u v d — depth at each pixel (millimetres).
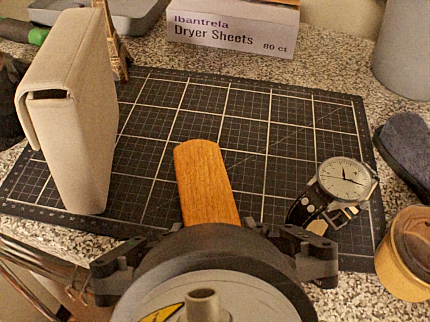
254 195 328
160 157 351
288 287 116
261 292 103
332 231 307
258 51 487
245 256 115
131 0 578
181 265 115
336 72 474
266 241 150
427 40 379
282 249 233
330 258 185
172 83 430
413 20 376
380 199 332
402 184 350
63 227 296
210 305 78
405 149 342
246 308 88
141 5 566
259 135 379
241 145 368
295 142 376
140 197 319
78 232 294
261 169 349
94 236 293
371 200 331
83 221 299
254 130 384
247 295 97
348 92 445
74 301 652
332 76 466
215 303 79
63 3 568
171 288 105
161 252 130
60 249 286
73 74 219
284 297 113
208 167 312
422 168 331
